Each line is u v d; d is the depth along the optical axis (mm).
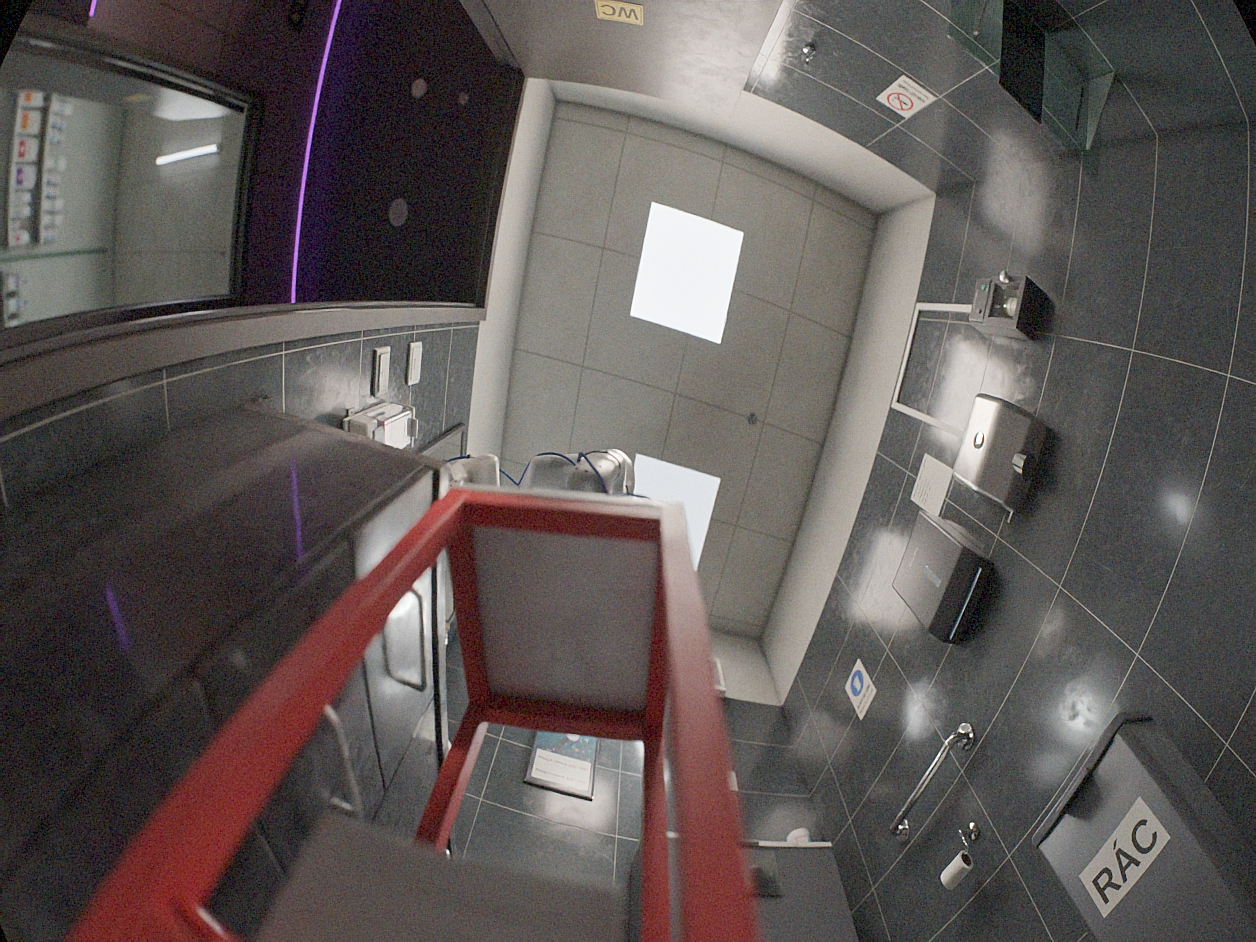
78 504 220
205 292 2243
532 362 2436
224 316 518
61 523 188
